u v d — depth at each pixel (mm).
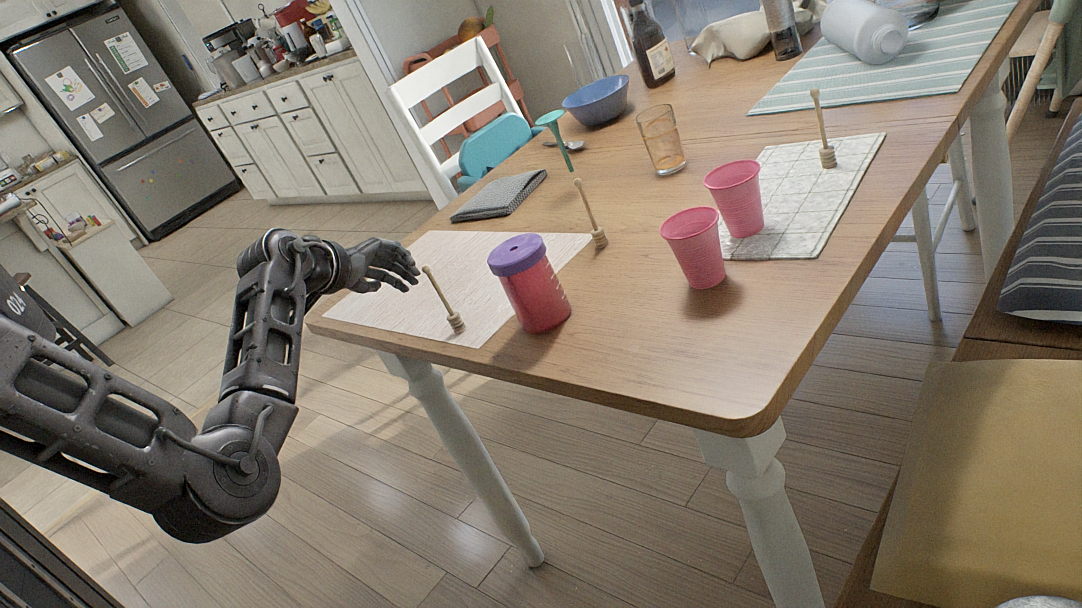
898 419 1535
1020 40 1901
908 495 769
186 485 575
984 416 783
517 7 3573
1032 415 755
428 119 3605
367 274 948
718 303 805
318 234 4462
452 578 1668
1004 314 1045
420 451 2134
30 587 744
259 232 5101
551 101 3835
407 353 1039
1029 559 653
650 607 1400
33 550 803
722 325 768
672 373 735
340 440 2363
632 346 802
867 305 1878
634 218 1070
